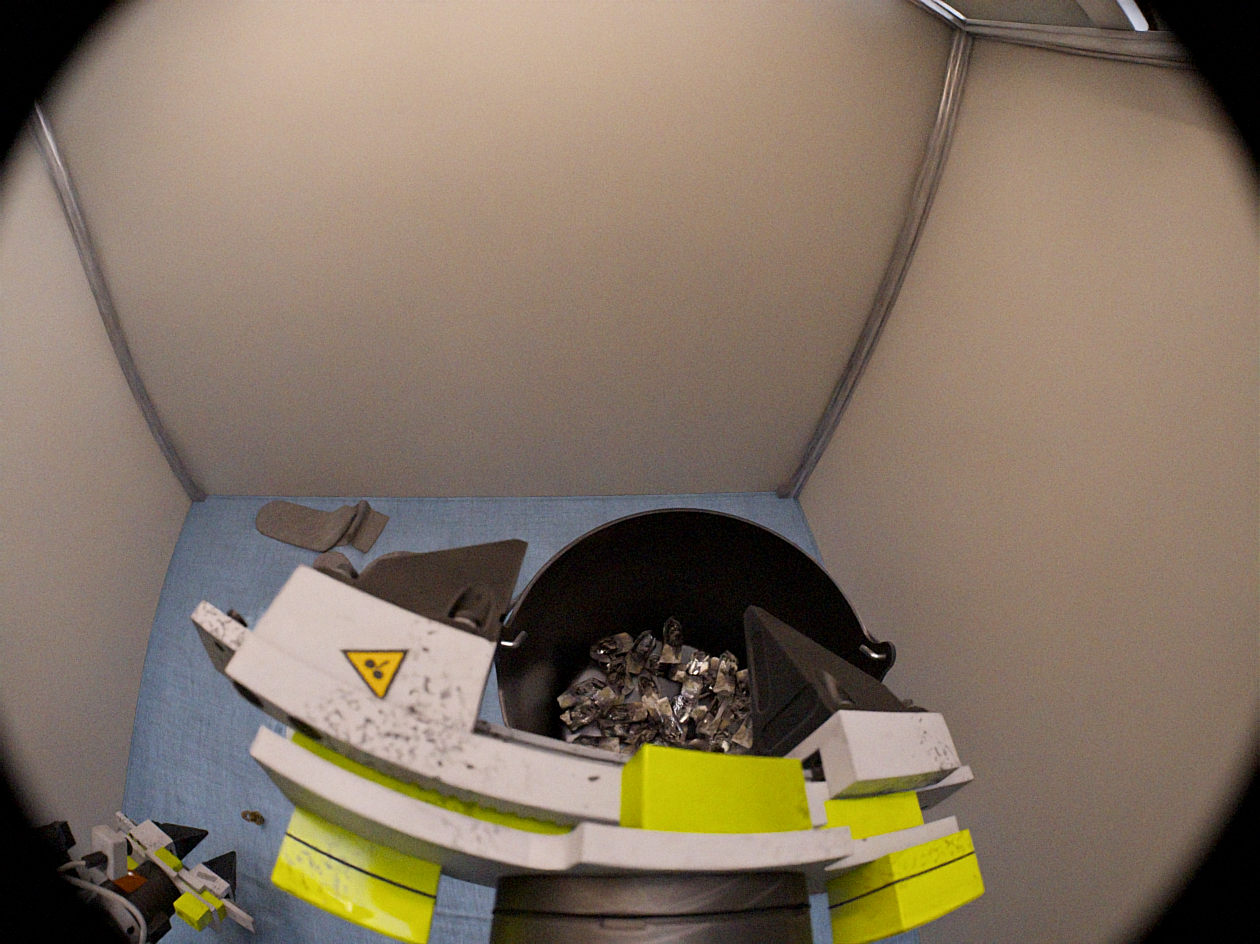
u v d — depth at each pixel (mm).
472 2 231
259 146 272
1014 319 332
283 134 275
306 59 220
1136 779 122
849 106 344
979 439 402
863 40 275
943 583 451
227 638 60
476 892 334
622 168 398
